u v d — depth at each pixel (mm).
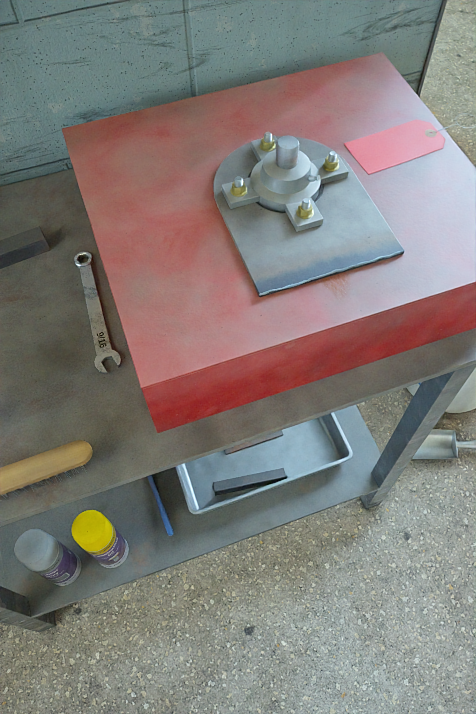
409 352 708
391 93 774
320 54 864
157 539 1216
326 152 710
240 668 1247
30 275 773
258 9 773
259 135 736
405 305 608
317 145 717
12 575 1183
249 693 1224
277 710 1208
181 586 1331
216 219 666
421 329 671
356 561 1354
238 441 654
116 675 1243
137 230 659
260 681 1235
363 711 1206
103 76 776
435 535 1382
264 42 816
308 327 591
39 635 1283
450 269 626
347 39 858
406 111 756
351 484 1270
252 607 1307
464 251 638
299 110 759
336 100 768
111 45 746
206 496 1256
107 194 687
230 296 612
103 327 724
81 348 716
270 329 590
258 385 645
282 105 764
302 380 675
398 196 681
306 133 737
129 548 1207
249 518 1235
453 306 650
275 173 647
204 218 667
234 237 644
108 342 713
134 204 679
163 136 737
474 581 1330
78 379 695
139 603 1314
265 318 597
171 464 642
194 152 722
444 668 1243
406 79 960
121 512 1245
